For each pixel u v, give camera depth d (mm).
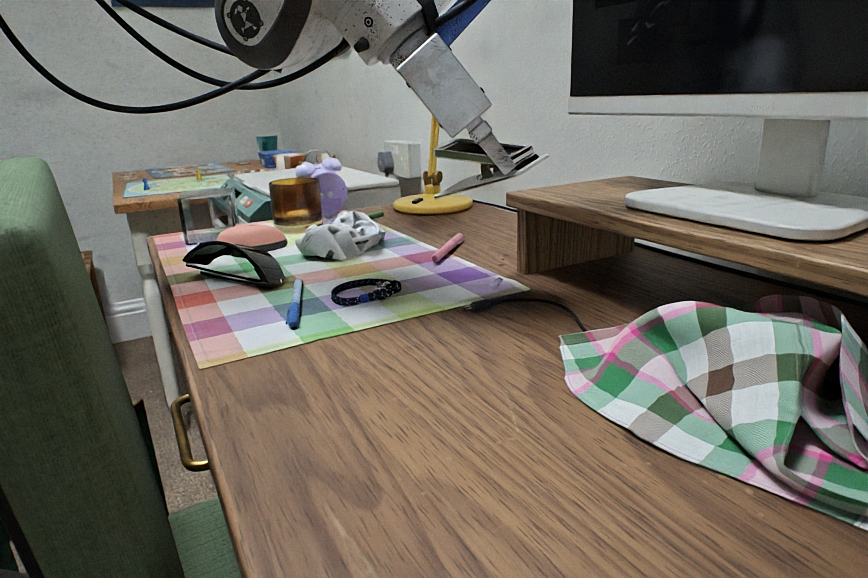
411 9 491
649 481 329
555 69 952
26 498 250
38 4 2058
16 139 2130
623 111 623
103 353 345
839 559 268
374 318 585
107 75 2215
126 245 2400
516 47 1029
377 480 340
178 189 1669
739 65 499
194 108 2391
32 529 256
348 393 441
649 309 582
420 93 491
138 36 617
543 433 379
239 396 443
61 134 2193
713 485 323
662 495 317
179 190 1649
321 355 508
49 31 2094
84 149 2242
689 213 499
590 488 325
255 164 2268
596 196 640
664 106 576
